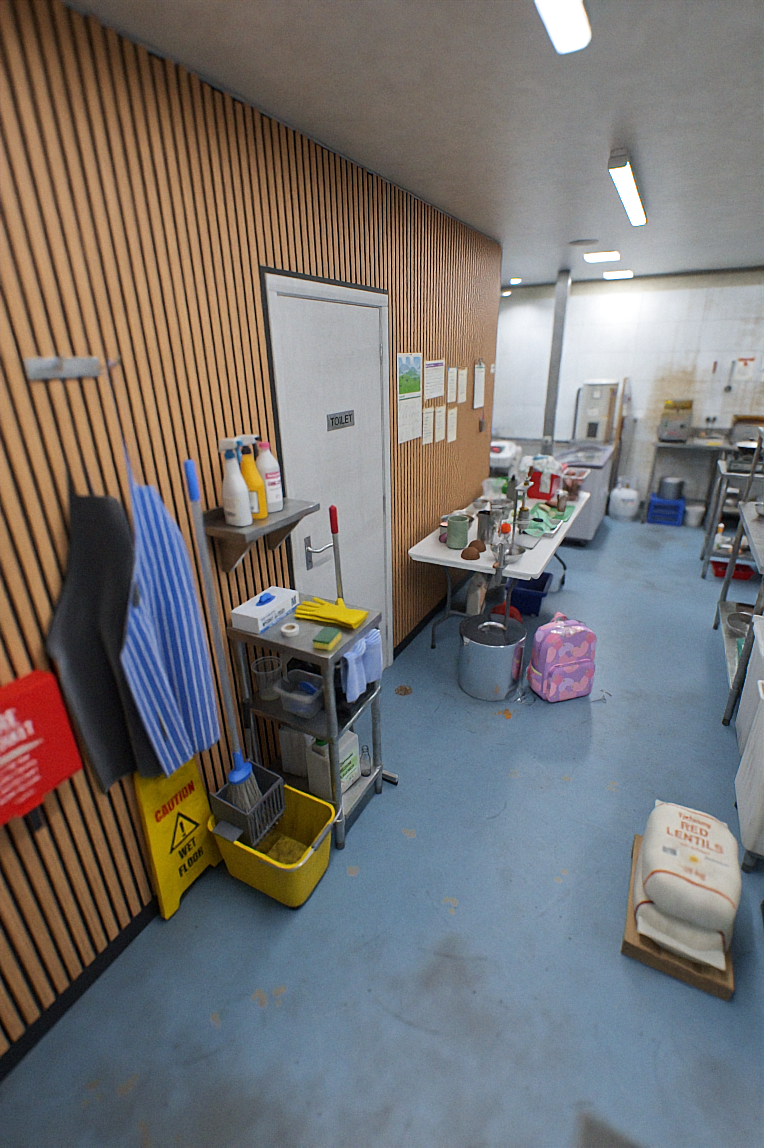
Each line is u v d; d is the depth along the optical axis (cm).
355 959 165.4
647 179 236.4
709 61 139.8
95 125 119.9
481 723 269.4
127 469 129.3
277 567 206.9
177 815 173.6
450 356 326.4
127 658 137.7
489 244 353.5
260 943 170.4
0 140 104.6
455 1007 152.8
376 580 286.9
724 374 540.8
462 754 248.9
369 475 260.5
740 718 236.2
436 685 300.8
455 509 380.9
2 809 120.3
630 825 210.1
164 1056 143.3
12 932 134.6
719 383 545.4
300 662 203.3
